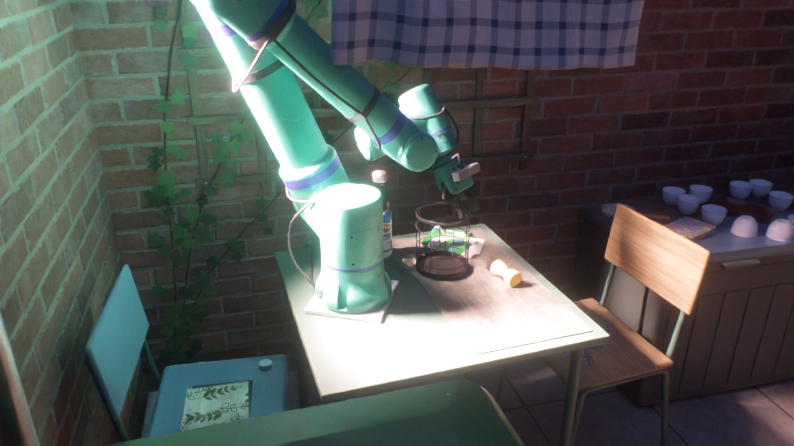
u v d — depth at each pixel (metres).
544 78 2.313
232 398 1.669
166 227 2.183
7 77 1.278
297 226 2.299
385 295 1.591
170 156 2.090
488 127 2.331
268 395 1.687
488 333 1.501
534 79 2.305
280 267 1.814
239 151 2.140
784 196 2.524
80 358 1.585
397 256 1.879
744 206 2.477
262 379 1.749
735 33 2.436
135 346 1.599
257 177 2.166
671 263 1.851
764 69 2.532
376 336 1.494
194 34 1.927
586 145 2.468
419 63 0.805
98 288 1.835
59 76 1.650
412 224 2.414
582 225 2.613
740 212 2.427
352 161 2.253
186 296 2.283
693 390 2.341
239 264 2.301
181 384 1.729
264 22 1.270
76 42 1.866
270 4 1.263
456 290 1.688
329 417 0.799
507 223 2.519
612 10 0.845
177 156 2.059
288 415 0.808
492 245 1.942
